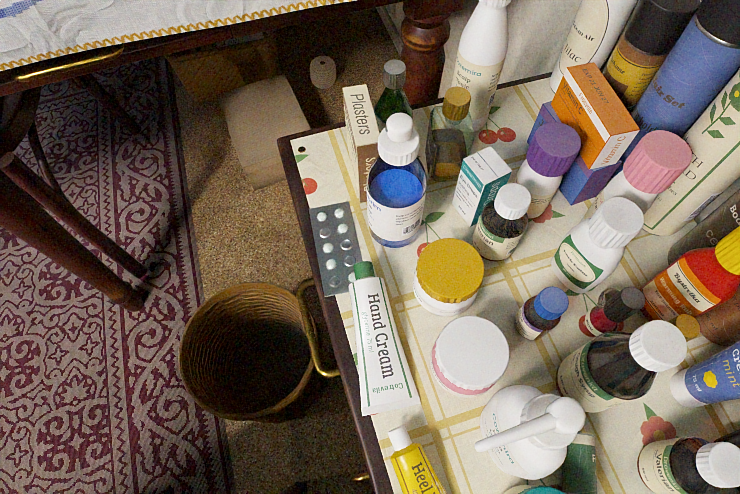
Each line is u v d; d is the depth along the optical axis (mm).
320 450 904
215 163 1232
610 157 431
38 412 937
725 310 391
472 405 404
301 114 1162
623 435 389
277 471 888
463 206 476
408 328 437
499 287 454
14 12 383
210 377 825
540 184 436
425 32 606
